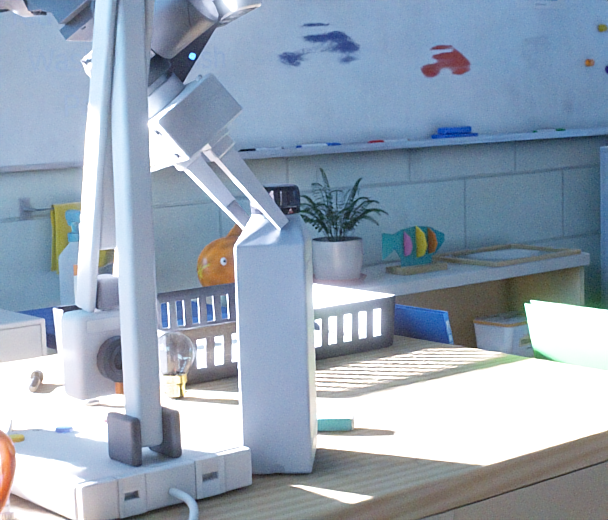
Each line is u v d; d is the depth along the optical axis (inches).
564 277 145.71
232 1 46.52
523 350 142.99
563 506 50.12
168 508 43.50
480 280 133.38
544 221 155.58
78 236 102.82
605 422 52.69
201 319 73.58
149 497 42.80
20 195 113.76
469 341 148.61
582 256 142.94
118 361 44.69
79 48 115.69
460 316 147.44
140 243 43.06
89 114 43.20
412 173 141.98
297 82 130.87
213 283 116.57
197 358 66.10
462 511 46.70
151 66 45.86
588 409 54.85
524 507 48.73
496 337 142.24
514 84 150.07
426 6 140.86
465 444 50.20
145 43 42.68
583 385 59.16
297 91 130.95
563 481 50.01
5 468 41.08
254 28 127.19
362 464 47.98
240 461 44.98
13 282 113.92
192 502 42.06
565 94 155.58
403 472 46.84
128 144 42.54
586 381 59.92
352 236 128.20
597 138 160.54
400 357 66.42
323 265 124.95
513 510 48.37
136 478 42.44
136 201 42.86
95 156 43.17
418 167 142.46
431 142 139.26
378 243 139.67
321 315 65.91
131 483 42.34
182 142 44.74
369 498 44.02
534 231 154.62
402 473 46.72
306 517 42.33
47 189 115.33
